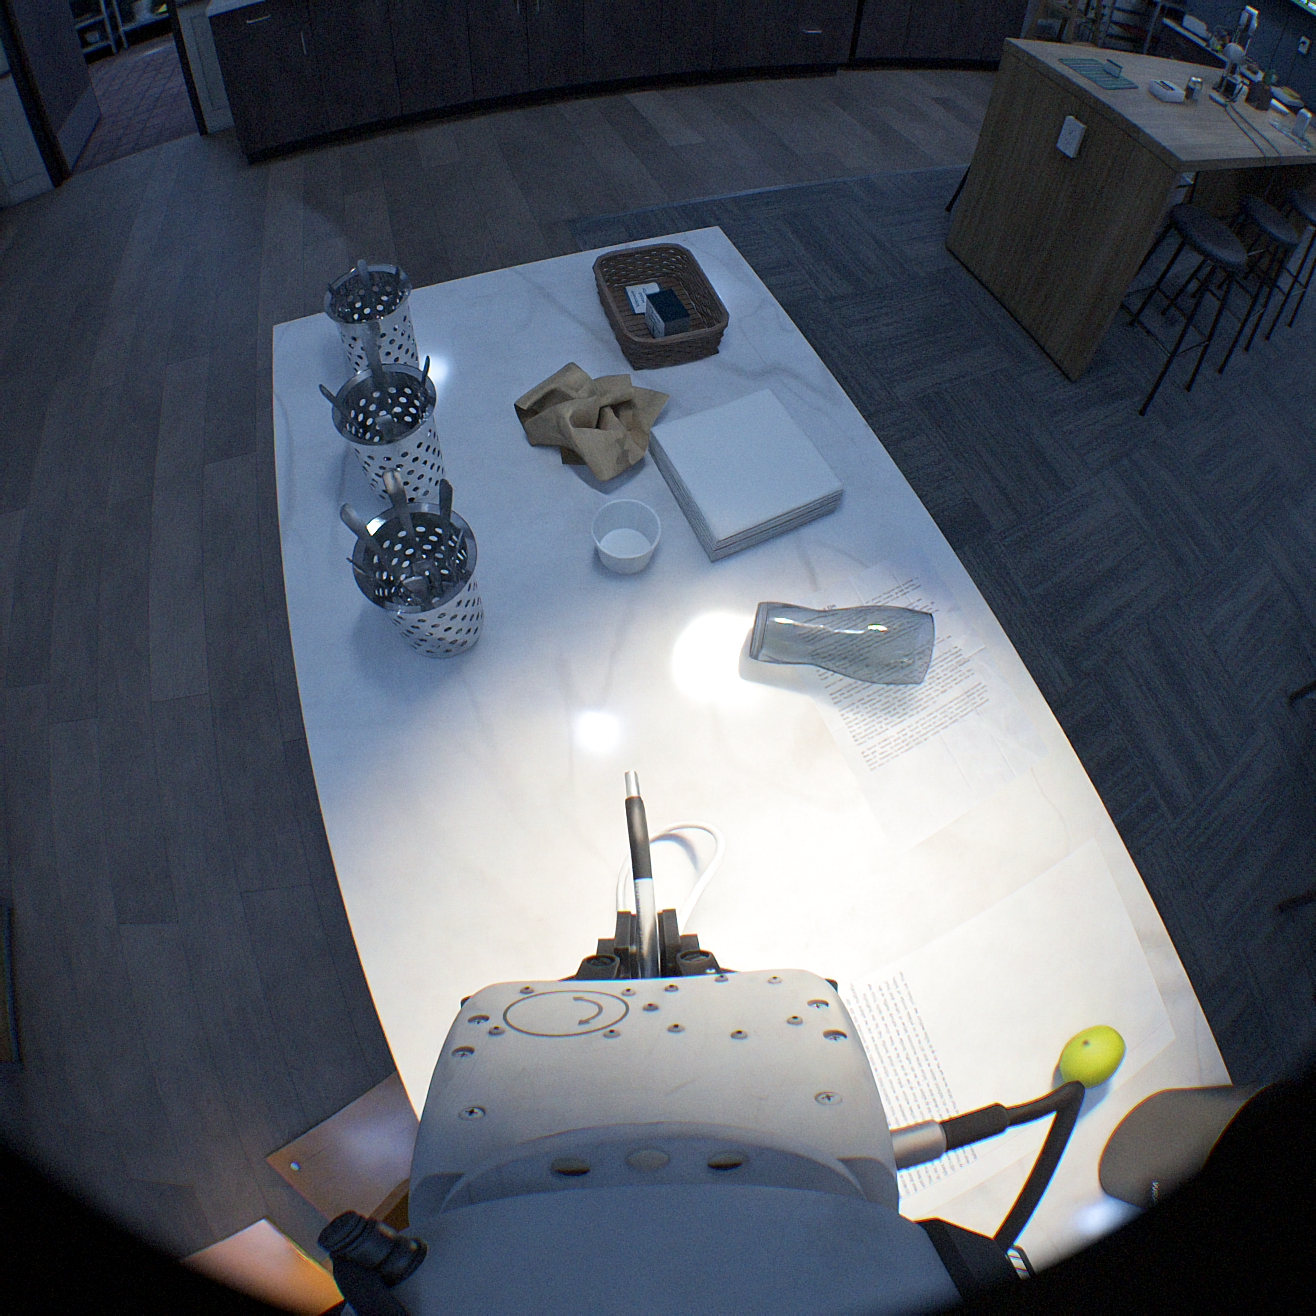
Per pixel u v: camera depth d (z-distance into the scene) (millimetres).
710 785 596
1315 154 1872
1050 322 2196
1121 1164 213
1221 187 2857
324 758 595
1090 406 2089
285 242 2614
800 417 908
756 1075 90
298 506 797
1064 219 2013
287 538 766
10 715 1253
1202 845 1065
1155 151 1572
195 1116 678
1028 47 1956
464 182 2885
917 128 3417
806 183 2936
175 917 1016
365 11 2708
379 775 589
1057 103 1884
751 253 2573
